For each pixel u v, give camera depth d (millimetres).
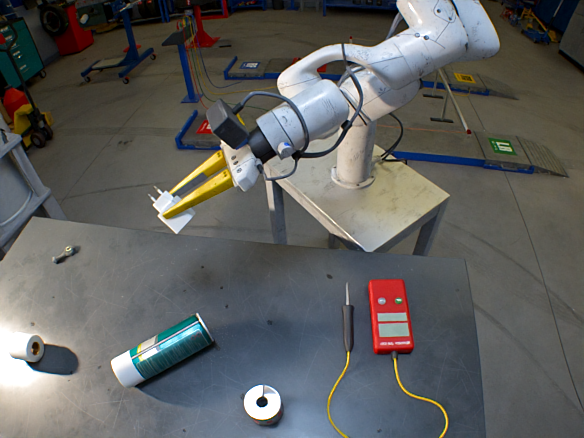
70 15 4594
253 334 629
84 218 2135
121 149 2680
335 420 509
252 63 3548
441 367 555
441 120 2703
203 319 655
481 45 538
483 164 2264
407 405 515
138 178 2390
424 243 1027
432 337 599
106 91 3597
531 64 3775
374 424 499
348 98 693
